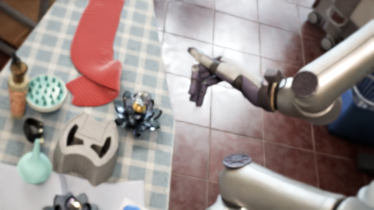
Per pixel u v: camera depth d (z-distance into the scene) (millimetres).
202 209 1917
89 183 870
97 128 874
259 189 707
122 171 907
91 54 1041
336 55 759
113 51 1067
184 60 2356
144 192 895
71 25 1079
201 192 1960
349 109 2194
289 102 842
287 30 2723
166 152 959
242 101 2311
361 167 2262
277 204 679
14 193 819
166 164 943
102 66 1026
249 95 887
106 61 1043
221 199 789
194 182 1978
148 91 1034
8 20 2085
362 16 2427
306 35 2748
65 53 1029
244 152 2140
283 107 853
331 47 2679
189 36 2463
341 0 2472
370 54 740
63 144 834
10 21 2086
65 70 1003
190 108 2195
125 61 1064
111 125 889
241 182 731
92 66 1020
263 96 866
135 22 1143
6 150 861
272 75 792
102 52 1053
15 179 834
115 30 1105
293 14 2827
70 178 866
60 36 1052
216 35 2526
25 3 1918
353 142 2370
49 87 915
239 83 893
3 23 2067
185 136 2098
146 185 904
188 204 1912
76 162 849
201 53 923
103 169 844
